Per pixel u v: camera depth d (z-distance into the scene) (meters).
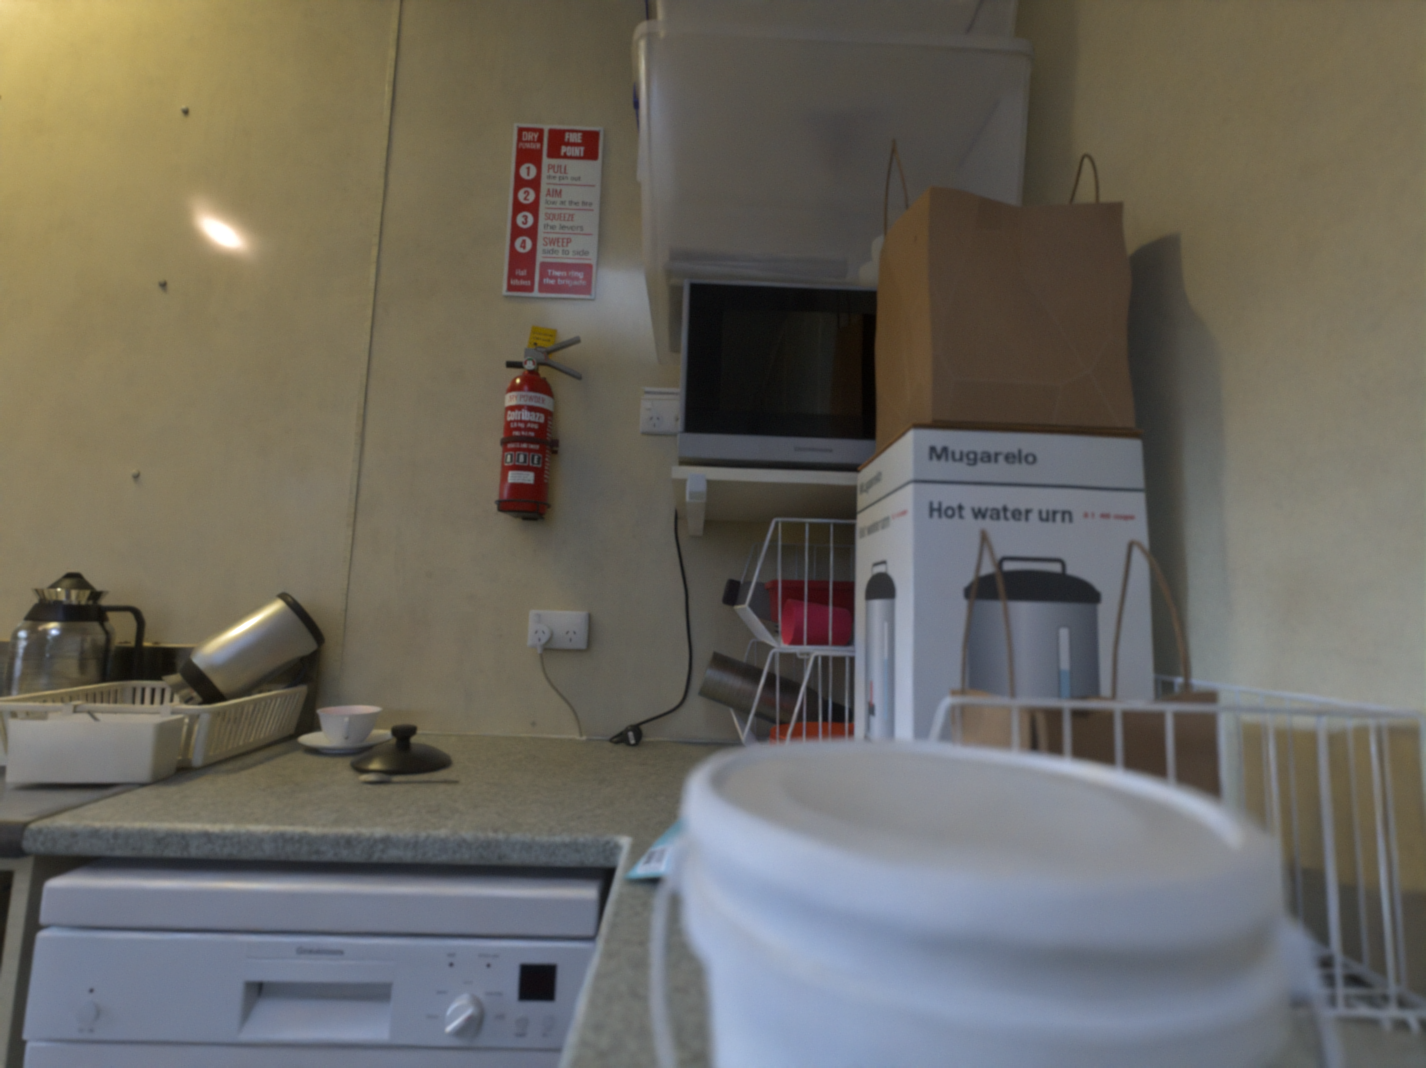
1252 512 0.642
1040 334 0.752
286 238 1.479
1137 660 0.712
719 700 1.299
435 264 1.481
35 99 1.498
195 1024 0.739
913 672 0.705
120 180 1.483
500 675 1.389
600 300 1.482
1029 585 0.717
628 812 0.884
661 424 1.441
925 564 0.717
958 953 0.182
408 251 1.483
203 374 1.441
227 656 1.212
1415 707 0.492
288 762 1.095
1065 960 0.178
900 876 0.184
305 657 1.314
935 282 0.747
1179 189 0.757
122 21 1.524
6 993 0.774
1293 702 0.591
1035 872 0.183
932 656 0.707
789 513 1.289
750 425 0.996
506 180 1.506
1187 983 0.183
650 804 0.924
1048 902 0.175
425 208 1.494
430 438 1.439
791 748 0.350
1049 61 1.058
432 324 1.466
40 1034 0.734
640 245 1.498
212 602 1.390
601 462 1.443
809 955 0.201
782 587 1.174
